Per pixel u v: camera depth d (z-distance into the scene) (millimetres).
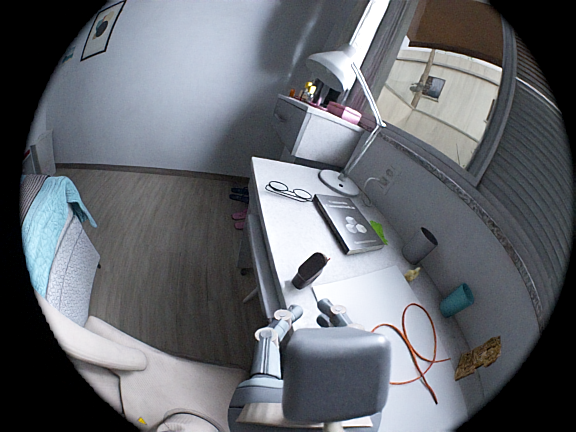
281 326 112
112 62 431
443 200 384
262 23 801
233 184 1670
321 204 447
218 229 1167
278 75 1160
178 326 557
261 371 64
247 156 1580
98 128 726
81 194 655
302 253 314
